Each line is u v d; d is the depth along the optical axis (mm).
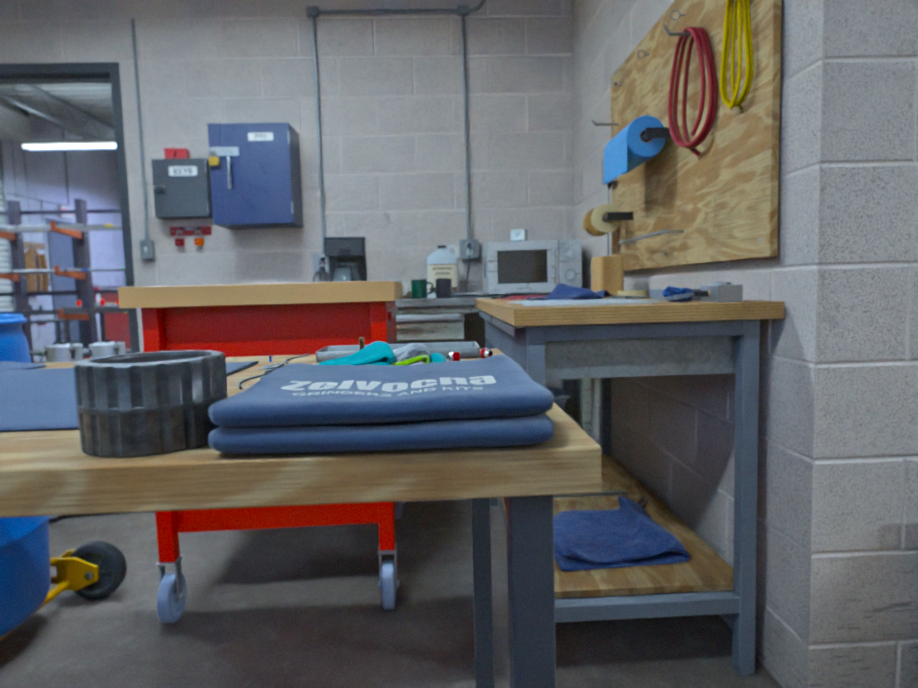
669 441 2083
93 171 10621
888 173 1237
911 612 1321
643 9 2208
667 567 1570
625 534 1744
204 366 522
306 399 528
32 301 8911
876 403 1277
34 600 1656
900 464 1290
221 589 1976
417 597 1890
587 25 2987
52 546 2356
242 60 3258
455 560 2140
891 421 1282
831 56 1212
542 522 531
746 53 1398
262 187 3084
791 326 1346
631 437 2497
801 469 1324
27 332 5342
